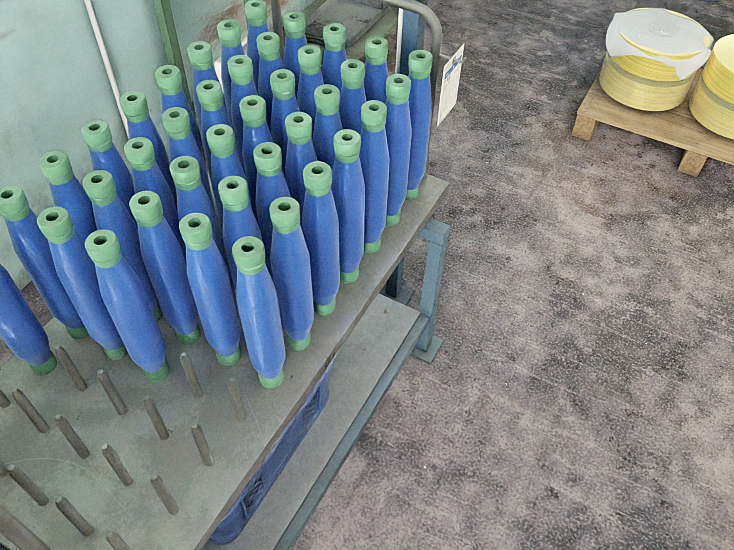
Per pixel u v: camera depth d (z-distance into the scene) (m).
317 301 1.331
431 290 1.846
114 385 1.253
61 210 1.024
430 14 1.314
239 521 1.489
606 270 2.311
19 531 0.736
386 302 1.963
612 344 2.113
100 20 2.078
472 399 1.980
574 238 2.407
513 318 2.174
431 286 1.833
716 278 2.295
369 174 1.283
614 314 2.189
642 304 2.218
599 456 1.869
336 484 1.807
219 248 1.241
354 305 1.382
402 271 2.154
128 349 1.167
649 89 2.599
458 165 2.654
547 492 1.800
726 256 2.362
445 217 2.466
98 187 1.058
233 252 0.975
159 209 1.047
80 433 1.189
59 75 2.021
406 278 2.276
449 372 2.039
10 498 1.110
